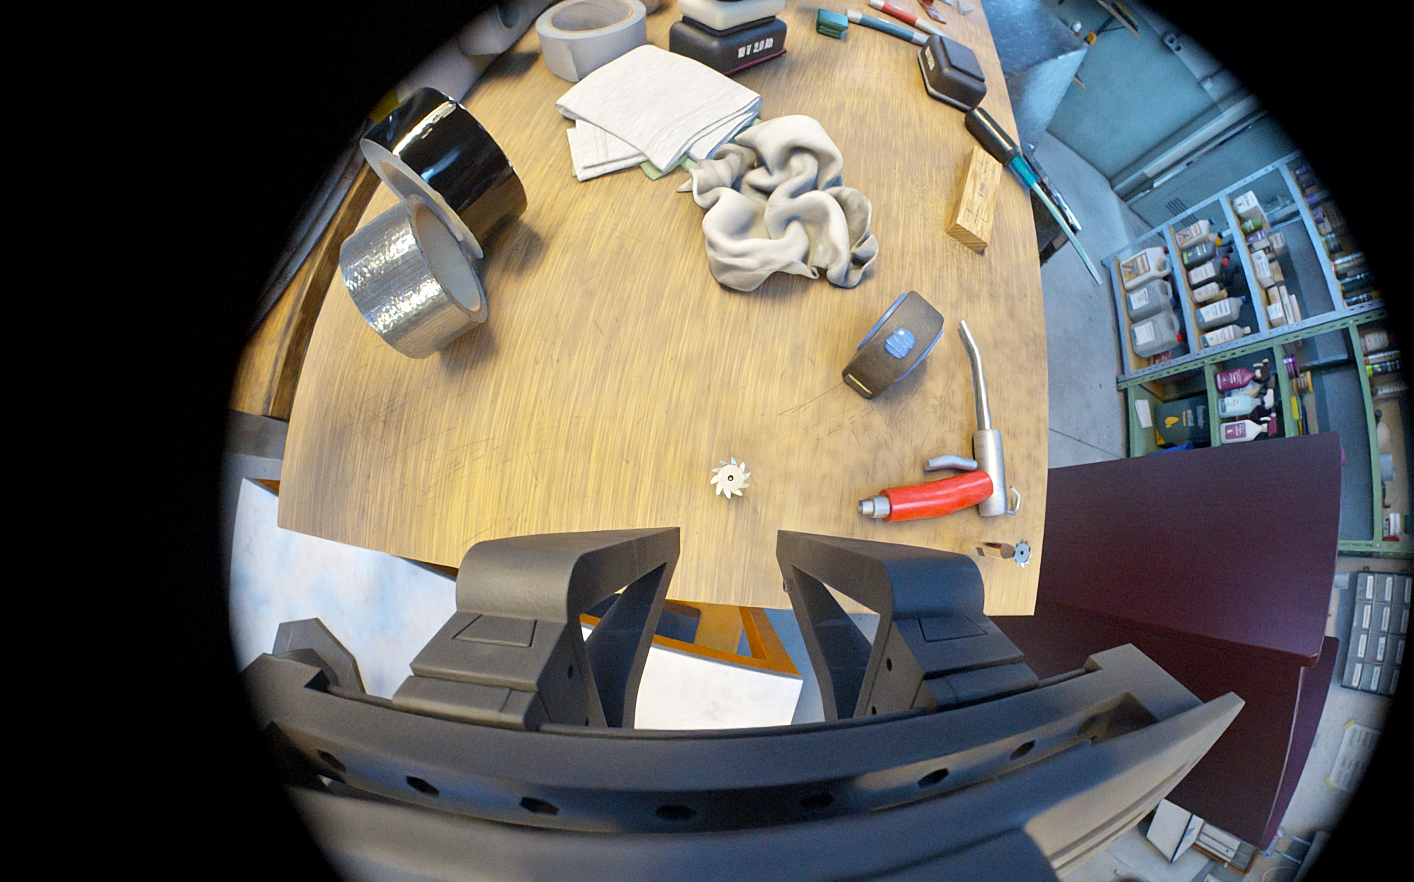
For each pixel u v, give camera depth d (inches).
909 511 10.11
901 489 10.23
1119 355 68.38
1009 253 12.89
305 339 5.71
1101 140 63.52
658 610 3.83
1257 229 33.97
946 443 11.63
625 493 8.90
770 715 16.60
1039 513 12.87
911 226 11.47
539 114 7.44
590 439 8.63
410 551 7.00
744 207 8.64
